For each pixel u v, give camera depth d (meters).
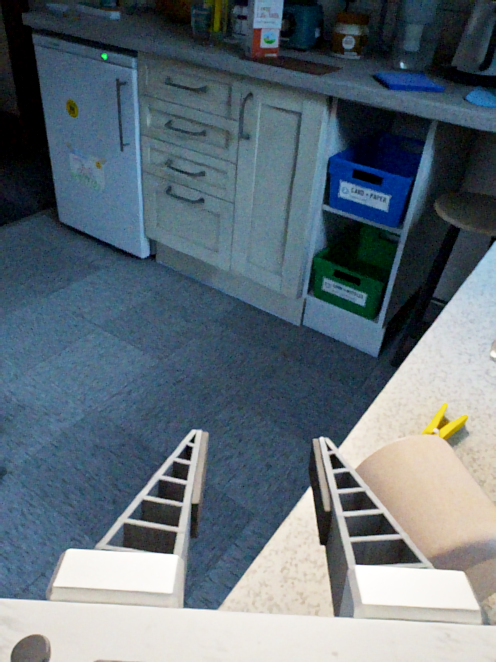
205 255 2.152
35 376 1.790
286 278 1.965
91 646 0.088
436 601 0.107
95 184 2.323
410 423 0.461
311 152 1.678
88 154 2.261
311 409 1.756
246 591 0.335
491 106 1.391
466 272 2.187
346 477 0.153
